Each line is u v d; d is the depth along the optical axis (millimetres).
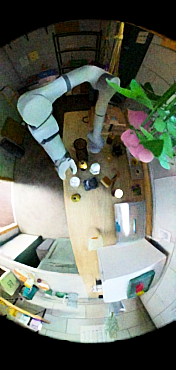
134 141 135
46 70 768
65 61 692
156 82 198
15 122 1167
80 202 550
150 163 506
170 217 332
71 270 555
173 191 326
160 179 425
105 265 324
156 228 438
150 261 265
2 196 1326
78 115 630
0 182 1357
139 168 586
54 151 236
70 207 543
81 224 533
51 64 678
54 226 1347
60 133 1553
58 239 1185
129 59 283
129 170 592
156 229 437
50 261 646
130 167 579
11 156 1317
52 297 343
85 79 106
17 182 1392
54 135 210
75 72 84
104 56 459
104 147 602
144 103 62
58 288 417
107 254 419
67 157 281
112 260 356
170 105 58
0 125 840
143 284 204
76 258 496
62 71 969
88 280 462
